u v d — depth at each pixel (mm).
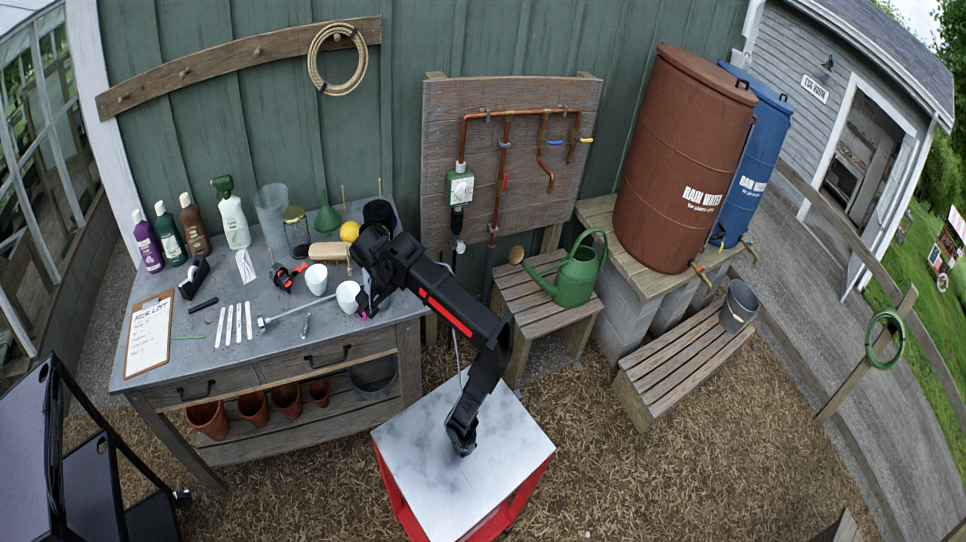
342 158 1413
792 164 4084
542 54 1546
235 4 890
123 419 1325
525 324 1782
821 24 3033
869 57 2361
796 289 2984
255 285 1131
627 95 1901
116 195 913
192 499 1201
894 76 2007
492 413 1022
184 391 914
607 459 1768
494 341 624
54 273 1220
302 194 1409
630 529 1510
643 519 1544
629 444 1832
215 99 1021
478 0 1288
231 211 1134
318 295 1137
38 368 457
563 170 1795
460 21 1294
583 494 1634
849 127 4873
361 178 1504
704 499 1601
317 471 1534
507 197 1731
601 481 1684
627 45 1703
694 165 1428
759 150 1630
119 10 627
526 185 1742
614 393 2051
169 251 1062
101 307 1739
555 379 2083
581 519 1546
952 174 10556
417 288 672
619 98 1889
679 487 1657
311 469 1533
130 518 891
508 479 896
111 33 645
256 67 1048
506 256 2197
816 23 3105
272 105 1154
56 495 316
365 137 1411
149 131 918
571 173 1831
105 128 772
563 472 1708
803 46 3427
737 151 1382
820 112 3446
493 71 1498
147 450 1286
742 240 1982
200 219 1109
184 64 864
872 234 2603
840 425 1675
